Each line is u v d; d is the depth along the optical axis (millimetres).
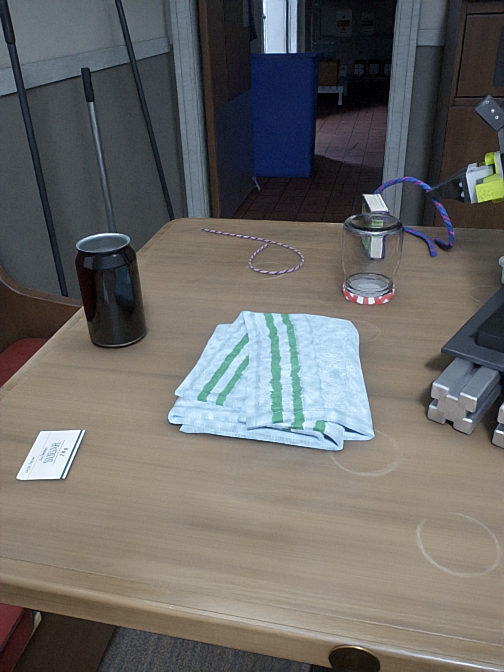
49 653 847
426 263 840
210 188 2993
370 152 4595
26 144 1663
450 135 2053
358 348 613
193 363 631
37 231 1751
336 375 548
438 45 2406
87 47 1949
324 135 5209
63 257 1908
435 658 345
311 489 464
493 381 522
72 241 1955
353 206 3447
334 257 871
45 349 669
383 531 425
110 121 2152
